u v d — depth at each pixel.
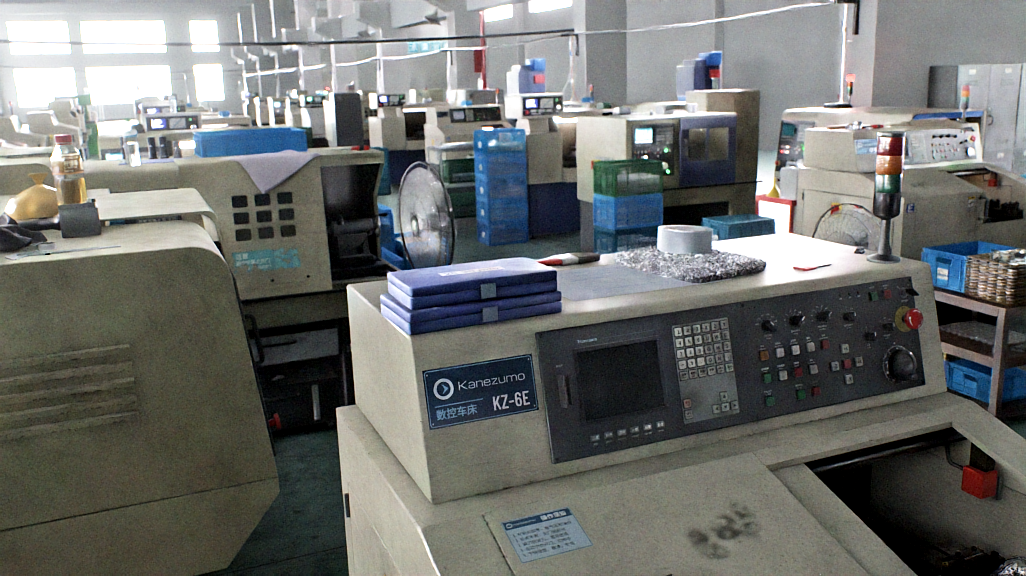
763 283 1.651
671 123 7.989
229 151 4.461
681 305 1.556
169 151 7.838
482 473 1.402
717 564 1.291
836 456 1.602
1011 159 9.421
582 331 1.472
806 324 1.645
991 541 1.712
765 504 1.412
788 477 1.497
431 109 13.128
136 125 7.553
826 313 1.643
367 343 1.640
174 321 2.068
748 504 1.409
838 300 1.677
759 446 1.546
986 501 1.712
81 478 2.055
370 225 4.833
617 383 1.491
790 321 1.628
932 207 5.261
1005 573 1.517
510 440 1.422
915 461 1.862
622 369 1.496
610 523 1.344
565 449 1.449
